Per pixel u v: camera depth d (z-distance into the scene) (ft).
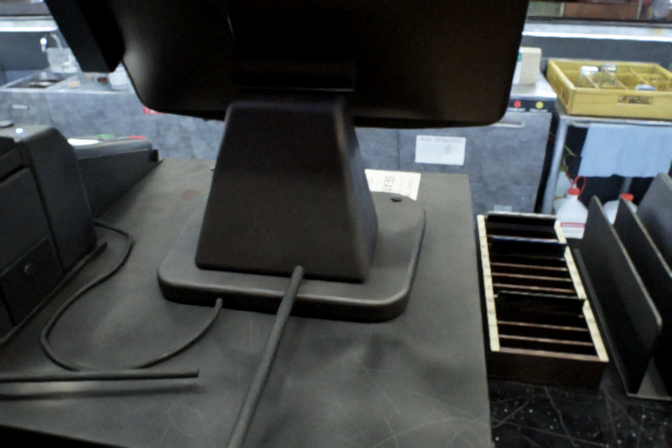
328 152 1.354
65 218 1.514
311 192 1.376
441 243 1.687
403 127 1.700
